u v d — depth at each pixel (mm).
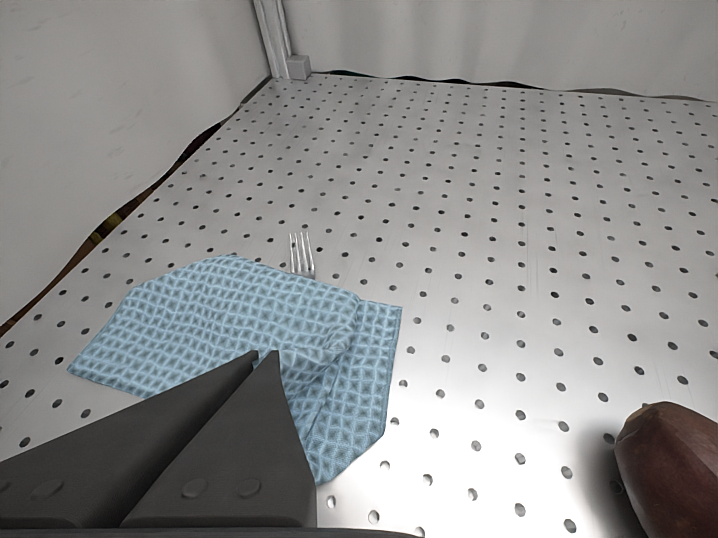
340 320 217
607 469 186
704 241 284
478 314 250
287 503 61
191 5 370
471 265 280
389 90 489
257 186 361
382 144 400
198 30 386
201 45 395
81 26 277
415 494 183
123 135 329
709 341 229
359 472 190
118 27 310
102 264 301
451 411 208
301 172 373
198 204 347
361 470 191
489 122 420
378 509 179
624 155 364
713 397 206
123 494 68
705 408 203
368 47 494
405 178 357
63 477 67
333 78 524
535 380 218
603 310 247
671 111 415
